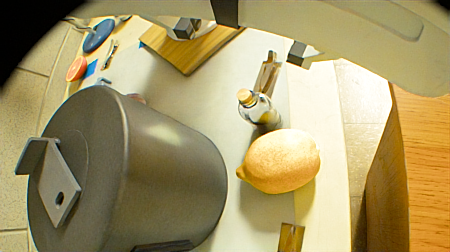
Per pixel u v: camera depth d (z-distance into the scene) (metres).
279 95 0.345
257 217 0.370
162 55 0.381
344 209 0.338
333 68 0.319
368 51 0.081
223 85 0.366
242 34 0.348
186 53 0.367
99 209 0.201
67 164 0.212
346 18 0.064
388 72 0.090
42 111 0.452
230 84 0.363
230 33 0.342
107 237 0.203
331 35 0.080
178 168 0.262
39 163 0.204
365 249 1.039
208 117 0.378
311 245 0.354
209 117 0.377
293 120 0.345
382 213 0.558
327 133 0.334
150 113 0.234
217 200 0.356
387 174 0.451
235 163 0.372
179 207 0.280
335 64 0.983
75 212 0.212
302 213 0.354
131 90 0.419
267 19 0.081
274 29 0.088
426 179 0.259
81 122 0.205
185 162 0.274
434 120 0.247
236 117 0.366
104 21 0.424
